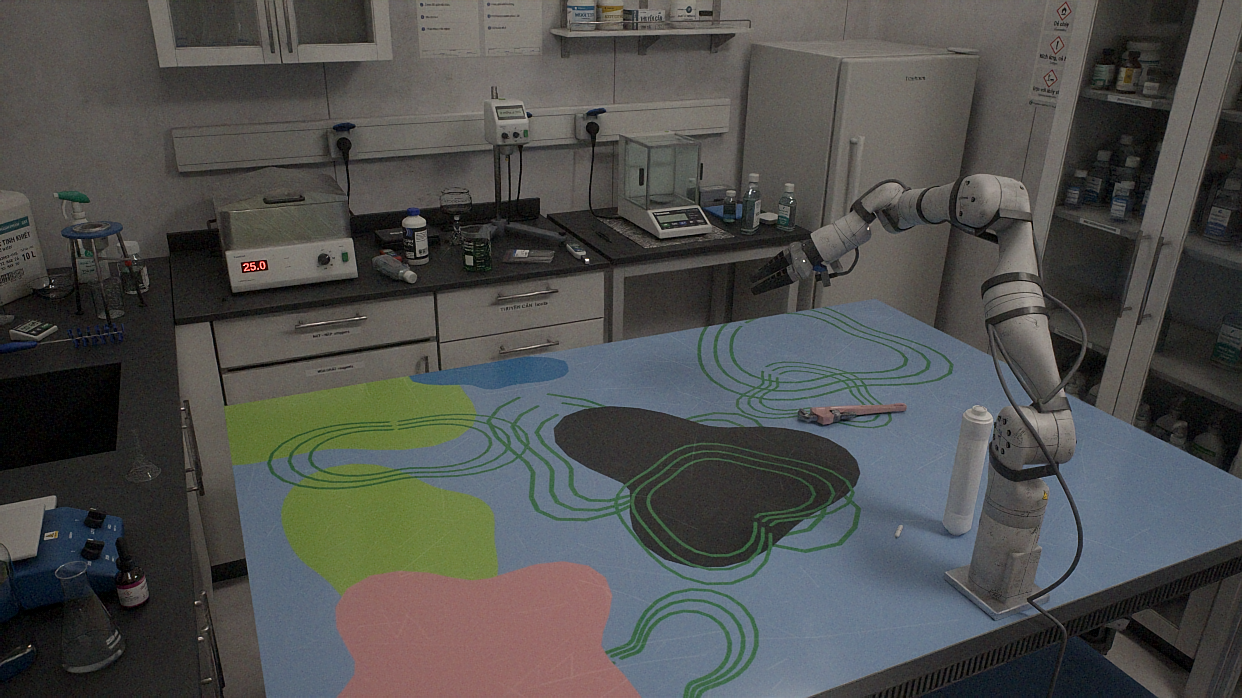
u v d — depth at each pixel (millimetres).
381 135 3057
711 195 3565
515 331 2915
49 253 2819
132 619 1343
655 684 1337
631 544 1652
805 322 2663
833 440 2018
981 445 1601
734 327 2618
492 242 3099
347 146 2941
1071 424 1389
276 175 2704
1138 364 2473
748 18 3534
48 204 2769
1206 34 2175
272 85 2909
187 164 2840
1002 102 3290
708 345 2495
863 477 1876
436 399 2171
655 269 3088
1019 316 1456
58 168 2744
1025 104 3202
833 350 2477
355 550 1622
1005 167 3323
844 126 3107
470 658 1380
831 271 3324
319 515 1720
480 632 1433
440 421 2070
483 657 1382
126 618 1345
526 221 3346
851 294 3408
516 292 2860
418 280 2733
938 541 1675
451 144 3169
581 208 3535
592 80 3358
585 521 1716
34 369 2122
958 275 3614
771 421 2095
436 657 1381
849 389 2256
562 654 1391
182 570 1450
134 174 2837
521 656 1385
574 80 3329
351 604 1489
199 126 2853
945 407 2174
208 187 2941
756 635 1436
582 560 1606
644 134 3279
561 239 3048
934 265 3535
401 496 1784
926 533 1698
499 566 1587
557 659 1381
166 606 1370
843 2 3688
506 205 3377
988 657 1429
